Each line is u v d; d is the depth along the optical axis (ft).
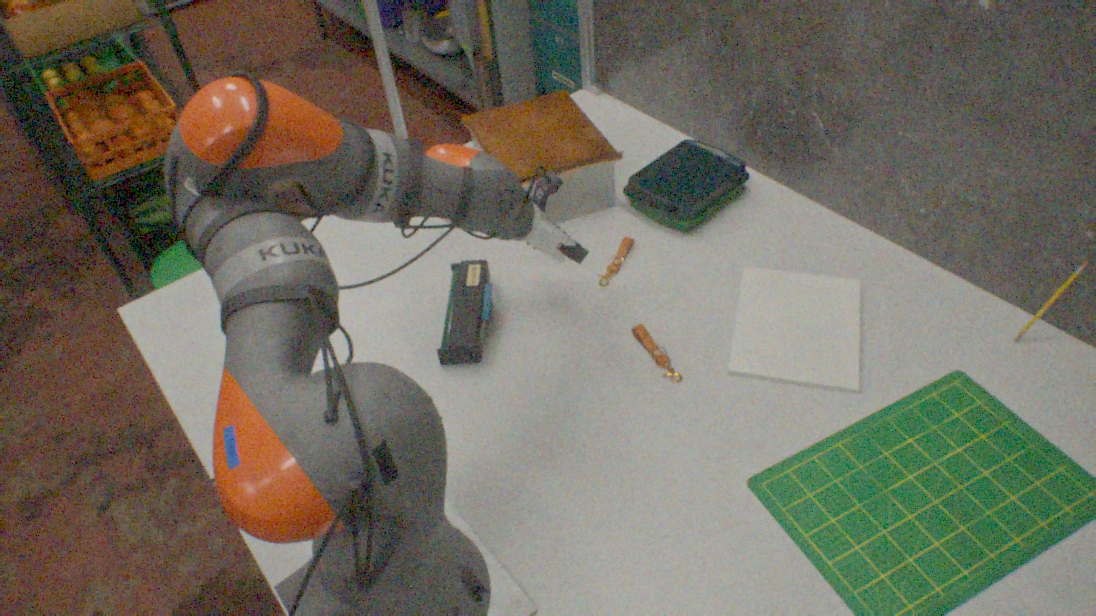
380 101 12.115
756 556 3.695
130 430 7.686
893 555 3.632
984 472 3.906
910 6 4.343
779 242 5.321
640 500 3.965
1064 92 3.914
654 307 4.965
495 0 8.581
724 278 5.106
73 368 8.386
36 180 11.270
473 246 5.563
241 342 2.783
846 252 5.192
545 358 4.725
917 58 4.458
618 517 3.906
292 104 3.213
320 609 3.132
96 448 7.556
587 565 3.733
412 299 5.209
